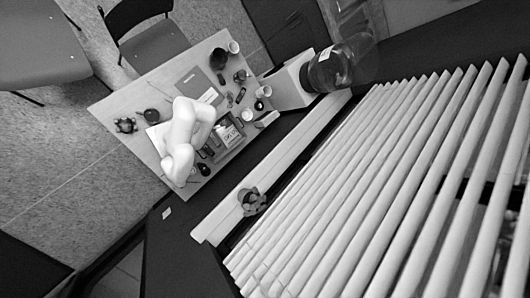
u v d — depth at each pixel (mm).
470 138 583
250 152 1417
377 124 870
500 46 784
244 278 645
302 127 1142
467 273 363
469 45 914
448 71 917
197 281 704
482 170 502
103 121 901
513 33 802
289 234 682
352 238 574
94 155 1456
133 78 1541
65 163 1374
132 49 1157
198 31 1771
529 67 715
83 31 1362
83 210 1451
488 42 850
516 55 742
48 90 1297
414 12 1491
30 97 1256
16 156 1247
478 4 1216
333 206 667
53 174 1347
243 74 1132
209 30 1822
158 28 1220
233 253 744
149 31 1197
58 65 1001
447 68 912
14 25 913
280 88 1394
